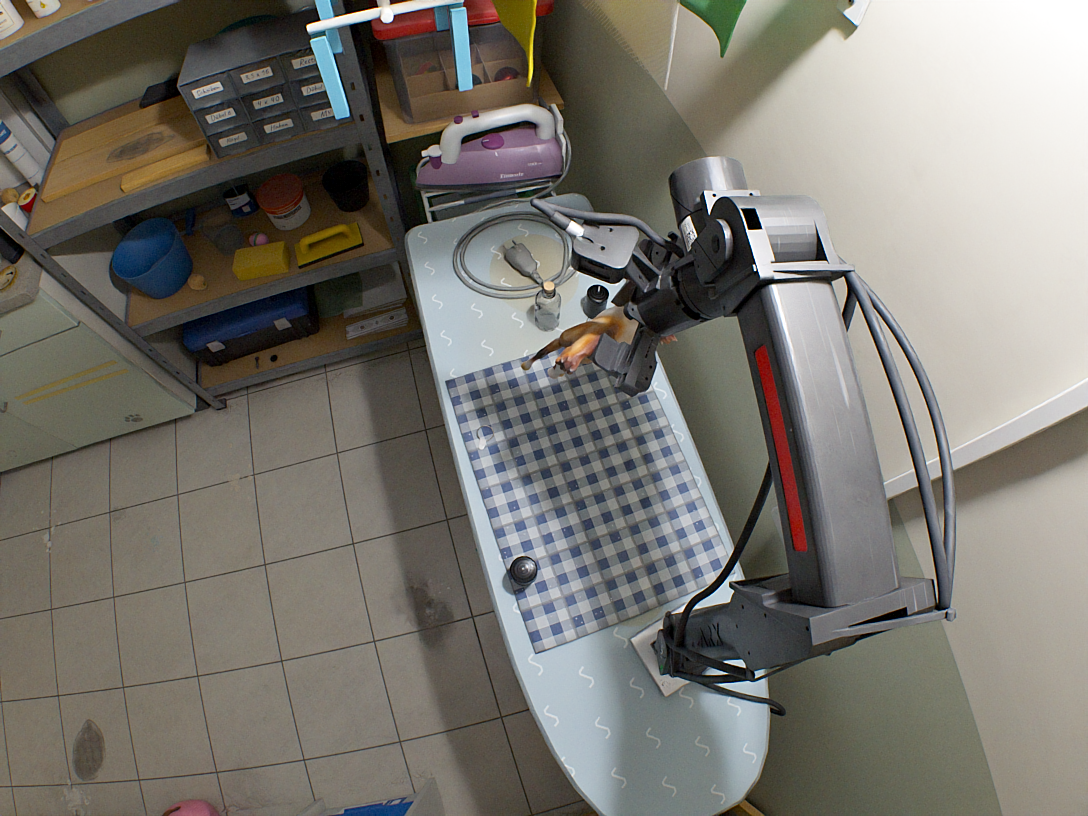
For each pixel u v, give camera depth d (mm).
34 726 1202
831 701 608
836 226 435
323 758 1279
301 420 1699
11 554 1432
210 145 880
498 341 839
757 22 437
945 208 315
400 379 1770
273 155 936
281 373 1639
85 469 1585
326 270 1291
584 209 956
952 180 301
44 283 936
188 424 1675
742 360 675
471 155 921
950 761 389
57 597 1392
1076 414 249
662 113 688
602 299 817
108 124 955
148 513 1539
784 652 270
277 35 799
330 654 1405
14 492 1526
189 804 1096
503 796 1263
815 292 294
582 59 906
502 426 781
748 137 521
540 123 903
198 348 1495
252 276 1263
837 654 580
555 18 972
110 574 1445
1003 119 247
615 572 699
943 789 398
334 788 1245
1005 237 274
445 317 854
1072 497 259
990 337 306
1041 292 258
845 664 565
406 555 1537
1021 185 251
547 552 708
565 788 1277
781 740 784
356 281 1724
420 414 1722
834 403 277
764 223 298
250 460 1635
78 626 1362
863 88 350
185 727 1275
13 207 906
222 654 1379
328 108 945
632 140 813
